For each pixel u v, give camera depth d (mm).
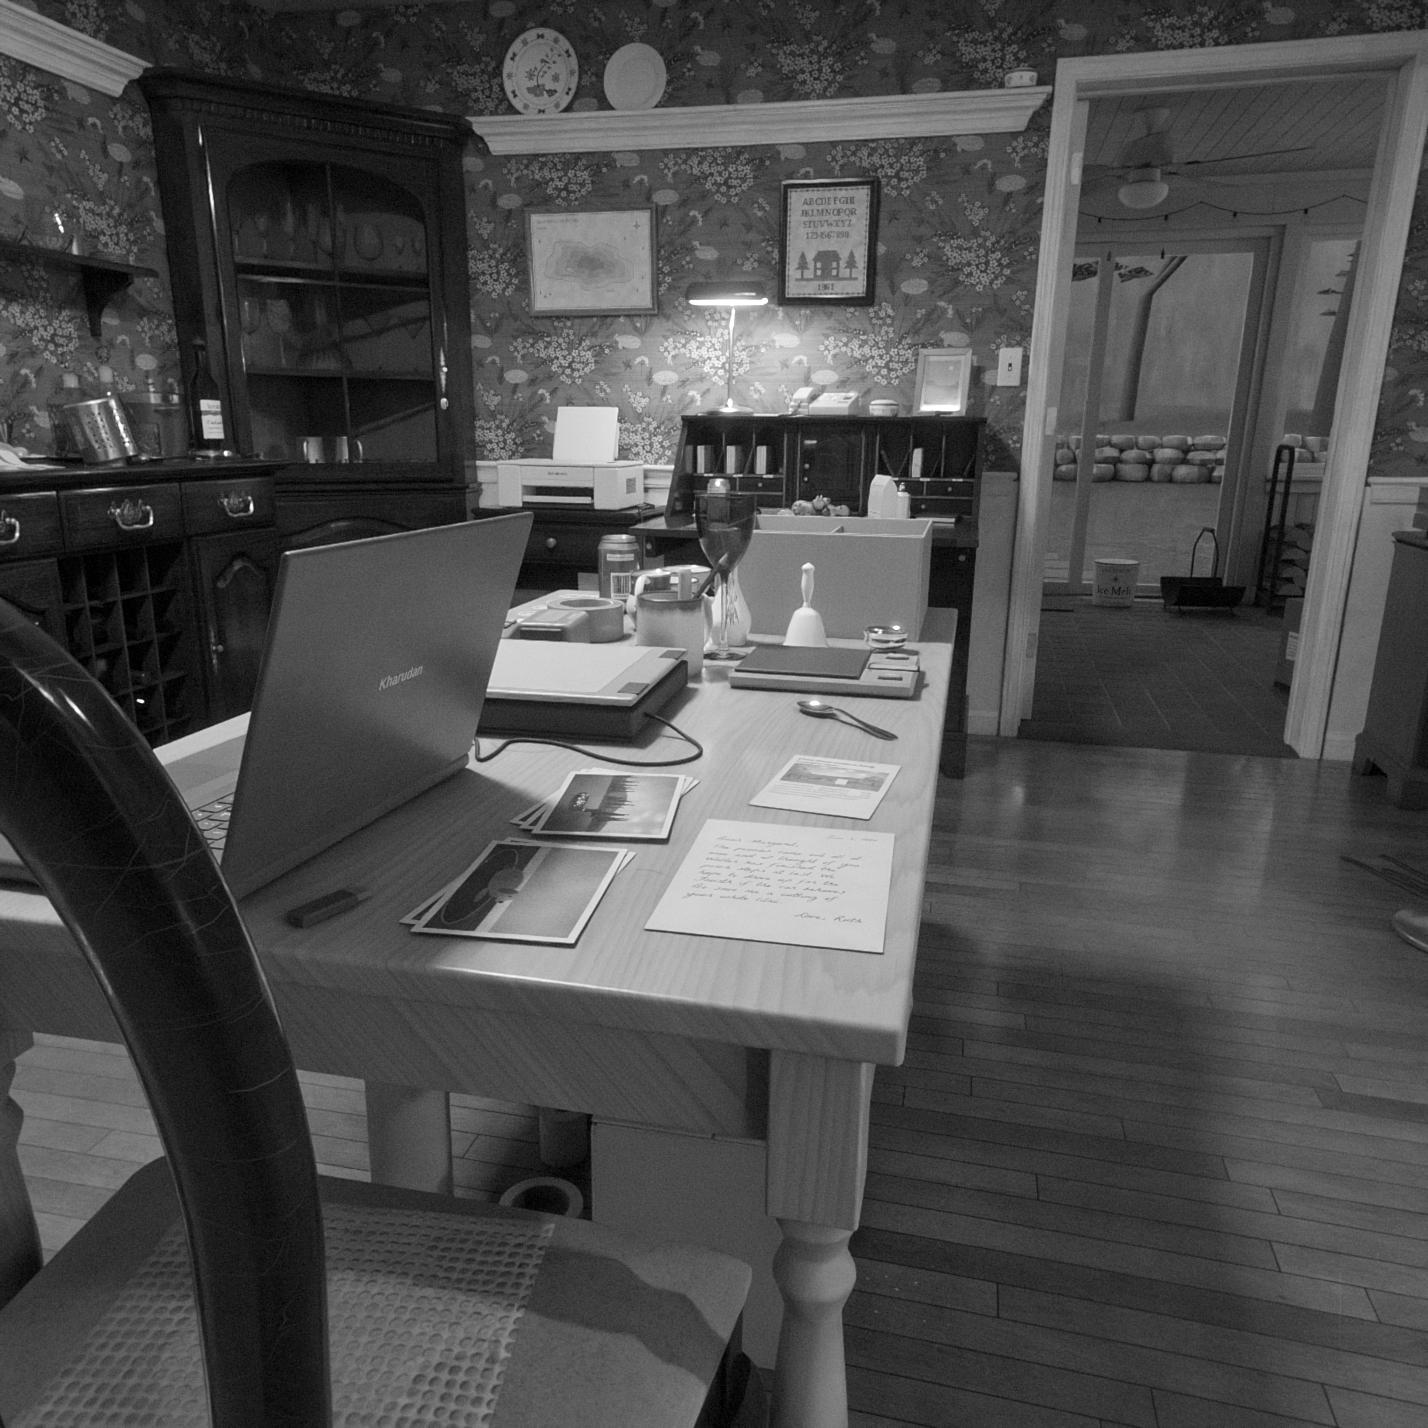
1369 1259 1477
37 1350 711
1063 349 3717
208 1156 315
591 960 651
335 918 702
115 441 2719
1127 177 6242
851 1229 660
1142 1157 1664
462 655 902
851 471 3536
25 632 245
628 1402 686
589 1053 694
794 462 3571
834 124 3505
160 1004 283
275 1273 340
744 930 688
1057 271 3491
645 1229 1277
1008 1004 2087
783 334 3724
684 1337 742
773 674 1302
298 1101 320
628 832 839
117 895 265
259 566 3240
